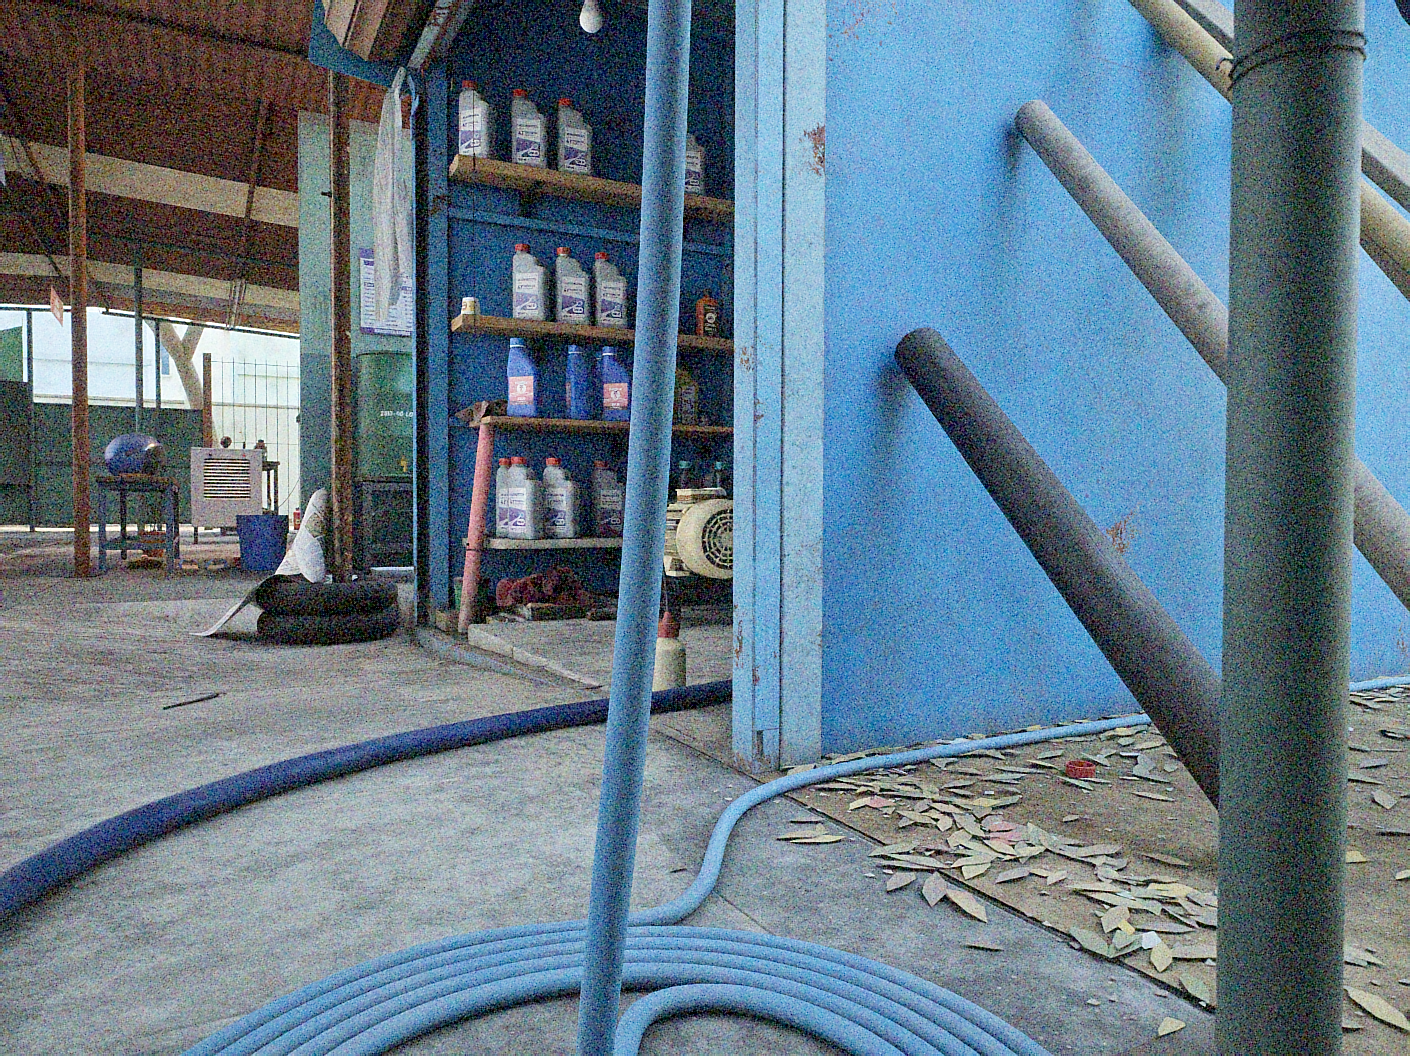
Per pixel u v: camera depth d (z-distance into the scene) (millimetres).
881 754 1248
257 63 4719
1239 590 514
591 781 1121
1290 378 493
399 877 831
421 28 2733
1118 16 1437
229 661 2513
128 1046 573
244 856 879
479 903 777
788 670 1170
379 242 3003
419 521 3008
